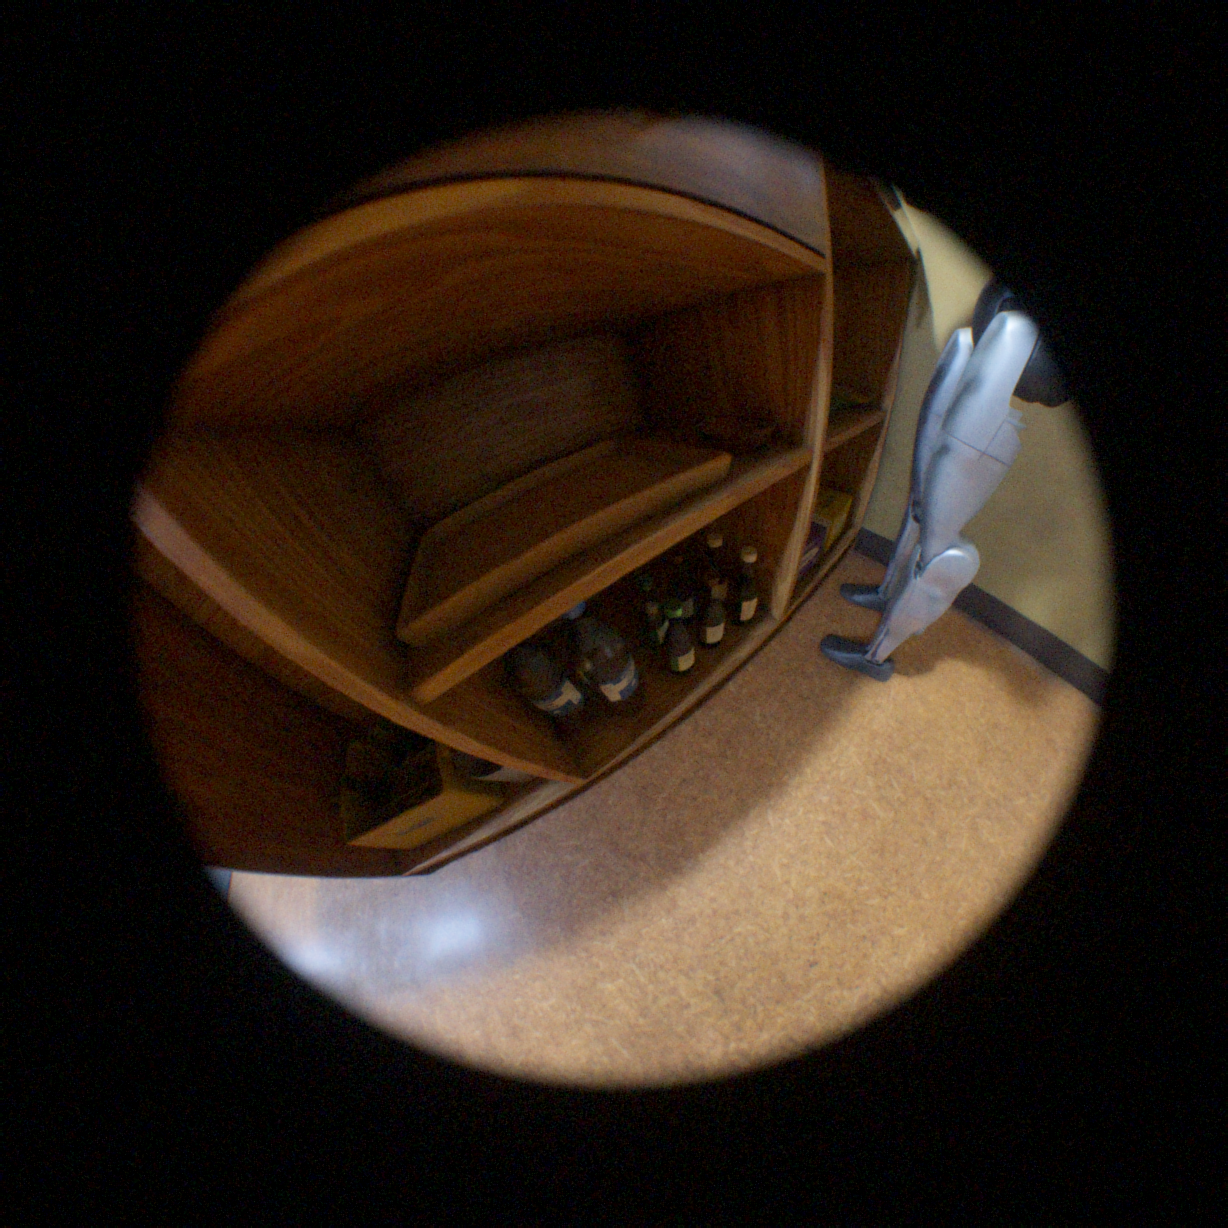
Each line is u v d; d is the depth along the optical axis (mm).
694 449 274
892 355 320
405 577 267
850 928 174
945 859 172
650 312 281
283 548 96
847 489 655
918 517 377
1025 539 247
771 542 463
